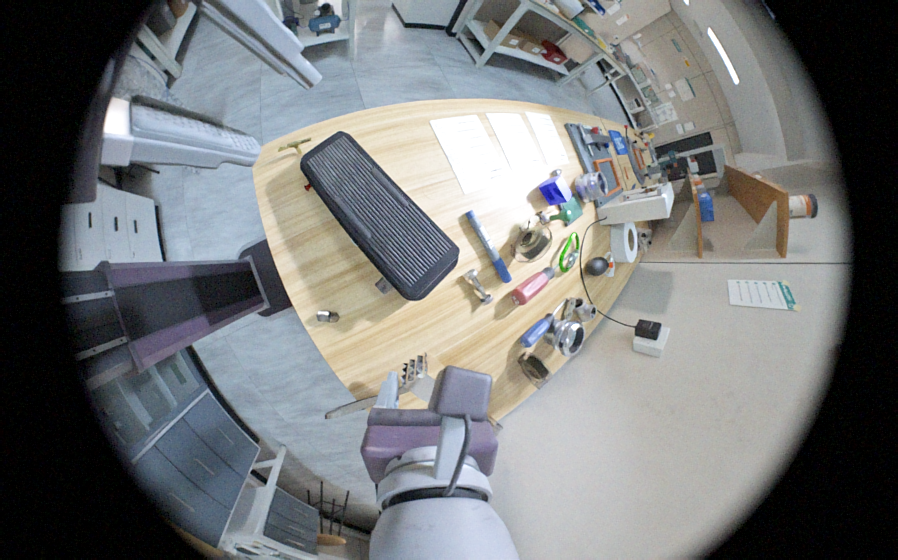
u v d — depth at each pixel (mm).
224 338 634
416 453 76
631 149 663
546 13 717
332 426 881
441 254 220
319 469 756
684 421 117
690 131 2212
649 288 493
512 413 352
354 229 194
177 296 182
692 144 2322
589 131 477
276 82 727
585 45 1508
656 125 2708
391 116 260
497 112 343
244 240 744
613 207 422
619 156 616
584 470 157
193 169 484
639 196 387
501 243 334
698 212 382
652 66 2103
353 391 230
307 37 597
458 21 1098
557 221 371
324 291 225
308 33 592
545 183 360
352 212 195
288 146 178
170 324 138
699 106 1664
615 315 490
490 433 99
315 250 221
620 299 542
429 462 70
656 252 650
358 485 856
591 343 446
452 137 299
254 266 606
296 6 493
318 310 213
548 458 211
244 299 479
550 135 405
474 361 311
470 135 313
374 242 198
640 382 251
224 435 346
